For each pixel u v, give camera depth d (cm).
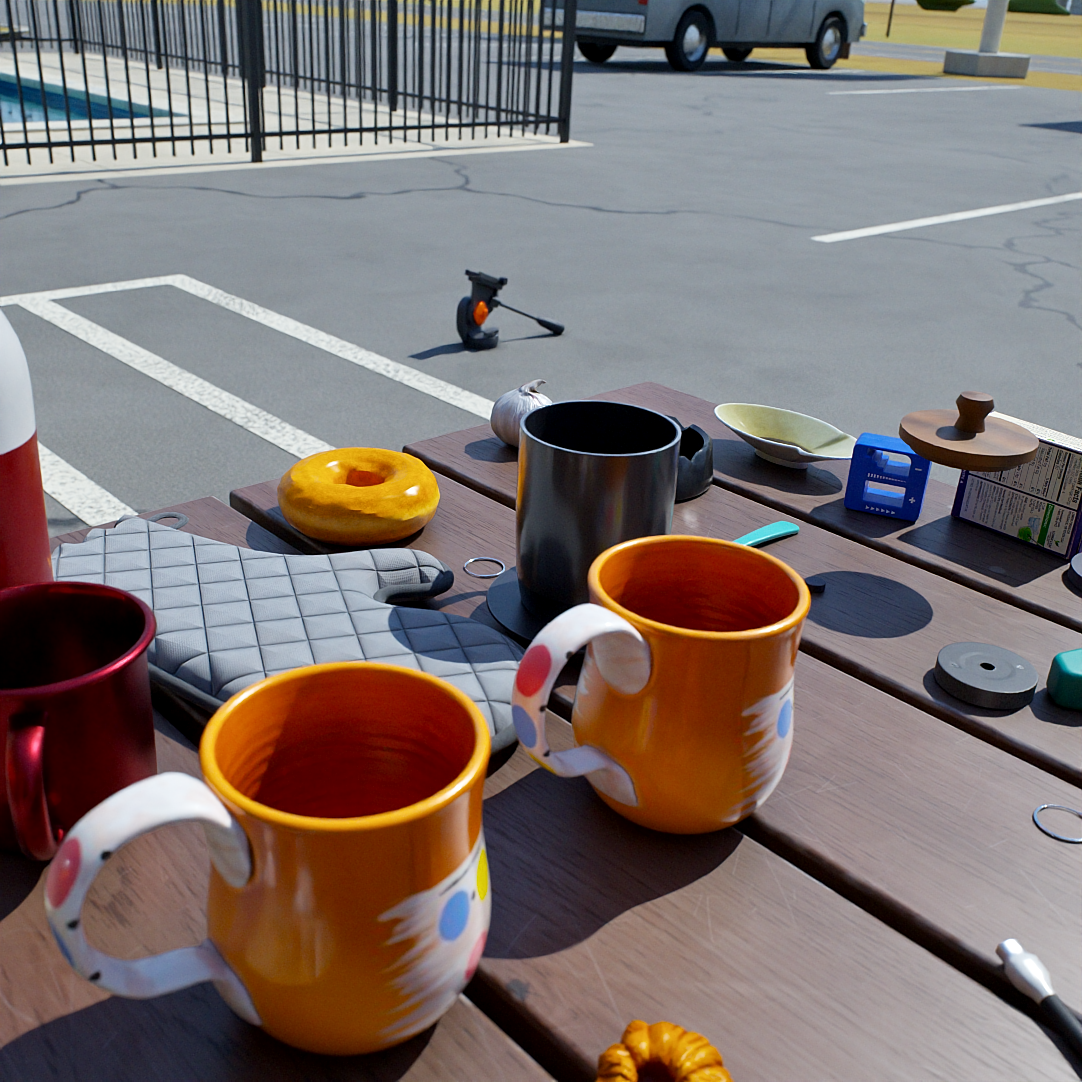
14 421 47.9
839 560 73.8
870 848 48.8
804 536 76.8
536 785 51.5
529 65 853.0
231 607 58.9
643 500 57.7
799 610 45.4
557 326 380.9
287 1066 37.7
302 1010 35.2
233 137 671.7
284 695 39.4
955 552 75.7
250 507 77.1
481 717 37.7
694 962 42.6
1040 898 46.6
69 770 44.5
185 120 836.6
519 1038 41.0
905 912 45.7
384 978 35.1
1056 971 43.1
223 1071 37.4
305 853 33.0
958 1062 39.2
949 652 61.7
